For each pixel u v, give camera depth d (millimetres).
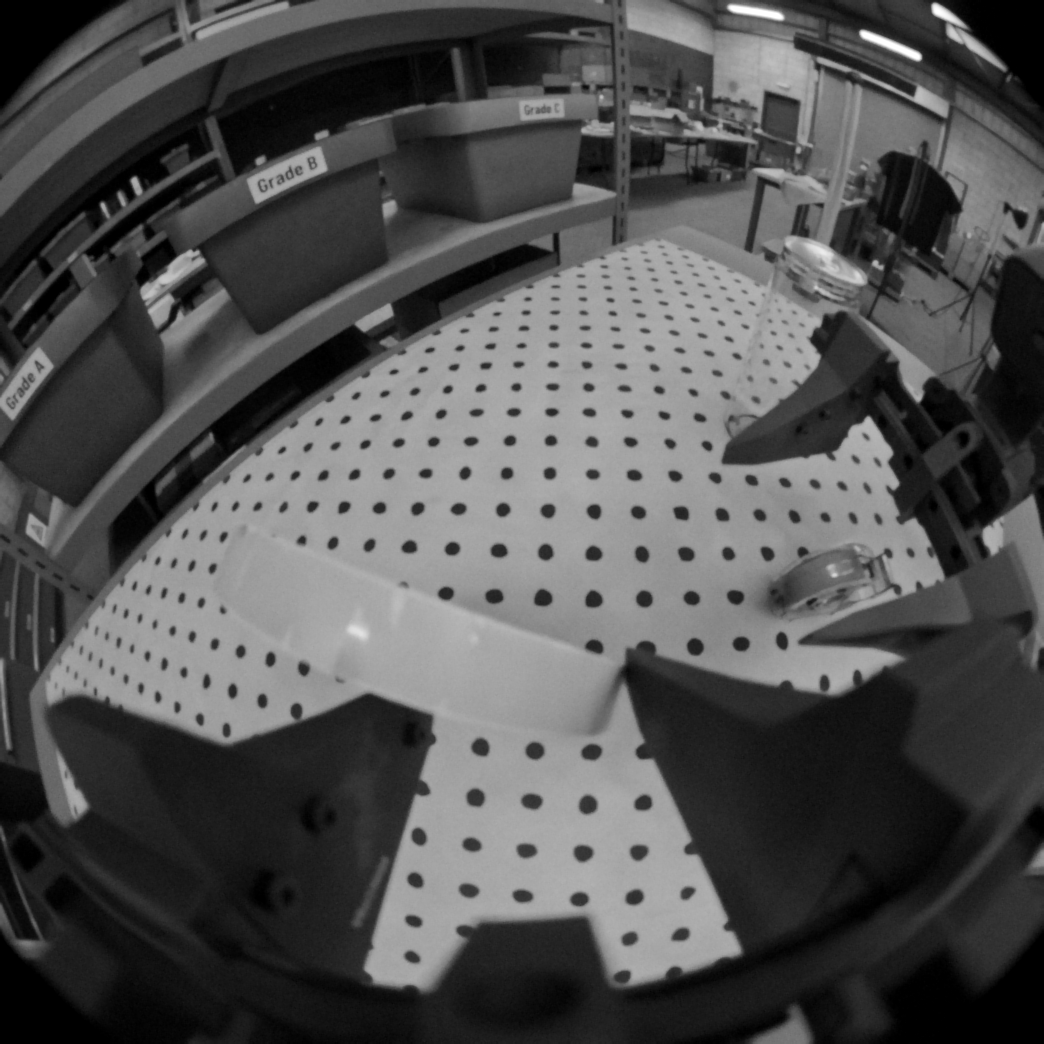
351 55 369
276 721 232
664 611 255
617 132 484
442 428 351
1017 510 244
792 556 263
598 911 161
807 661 224
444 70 3160
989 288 3101
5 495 1187
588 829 191
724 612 250
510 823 196
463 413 358
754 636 239
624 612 258
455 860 185
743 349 385
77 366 243
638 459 317
